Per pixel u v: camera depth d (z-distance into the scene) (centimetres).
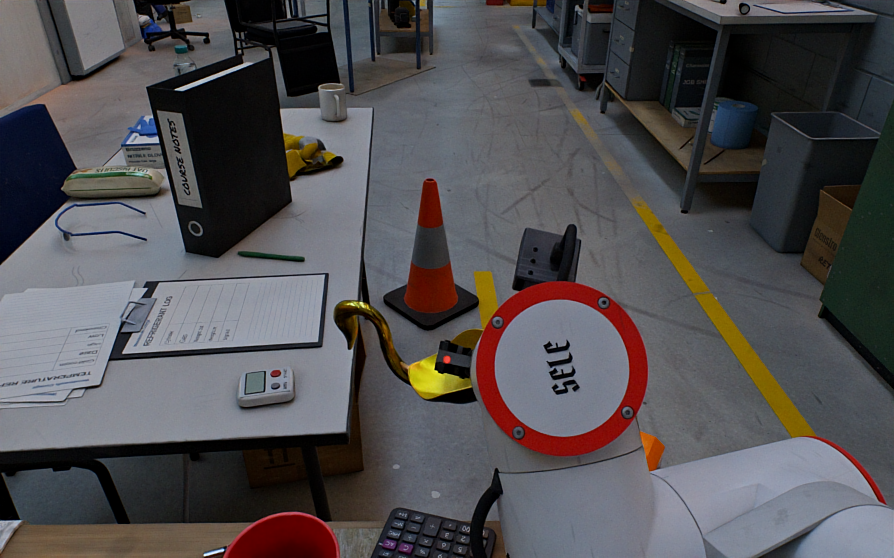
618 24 417.2
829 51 305.3
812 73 318.3
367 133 191.5
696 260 277.9
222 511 164.1
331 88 202.7
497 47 644.0
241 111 125.9
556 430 29.0
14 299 112.5
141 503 166.2
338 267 123.9
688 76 371.7
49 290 115.0
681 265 273.9
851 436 189.2
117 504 127.6
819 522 28.3
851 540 26.9
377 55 608.0
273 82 134.6
